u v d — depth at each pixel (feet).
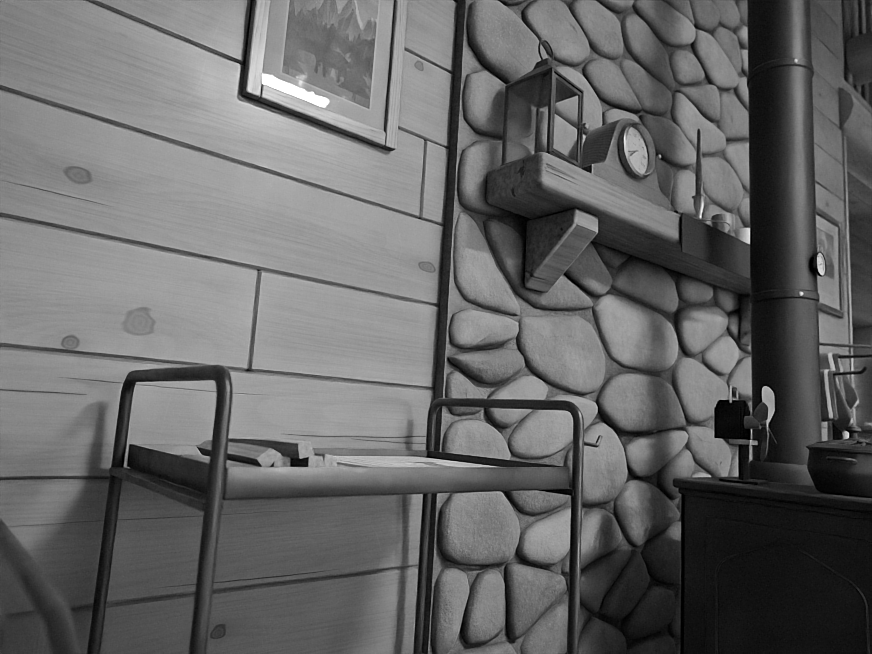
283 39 4.034
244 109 3.872
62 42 3.265
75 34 3.306
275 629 3.759
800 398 5.040
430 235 4.739
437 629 4.326
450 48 5.009
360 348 4.277
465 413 4.648
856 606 3.872
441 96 4.910
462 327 4.631
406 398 4.489
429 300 4.688
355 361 4.244
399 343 4.486
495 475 3.071
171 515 3.431
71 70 3.282
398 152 4.605
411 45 4.755
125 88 3.444
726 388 7.097
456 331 4.622
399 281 4.525
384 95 4.515
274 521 3.799
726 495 4.546
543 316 5.298
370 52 4.460
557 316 5.403
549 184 4.453
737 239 6.132
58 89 3.237
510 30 5.139
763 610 4.266
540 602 4.901
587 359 5.548
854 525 3.950
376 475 2.640
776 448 5.053
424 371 4.610
